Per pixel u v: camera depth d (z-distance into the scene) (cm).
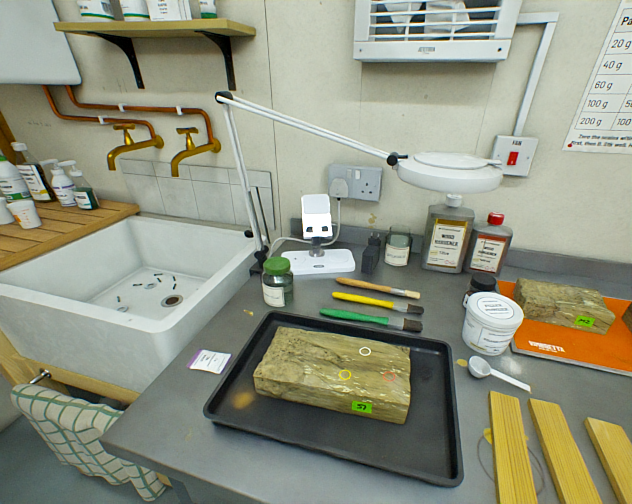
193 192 106.3
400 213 89.9
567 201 76.0
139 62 89.8
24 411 82.1
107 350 71.1
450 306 70.9
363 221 94.4
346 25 71.3
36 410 78.2
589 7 59.3
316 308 69.6
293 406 48.2
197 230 104.7
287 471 40.5
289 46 76.7
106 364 74.7
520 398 50.4
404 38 68.4
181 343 67.3
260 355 57.0
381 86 75.4
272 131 88.7
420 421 46.3
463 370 55.1
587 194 74.1
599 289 77.6
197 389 50.9
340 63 75.4
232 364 52.1
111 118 100.0
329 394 45.8
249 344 56.6
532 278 81.5
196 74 86.8
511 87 68.2
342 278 77.5
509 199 79.6
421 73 71.7
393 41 63.6
